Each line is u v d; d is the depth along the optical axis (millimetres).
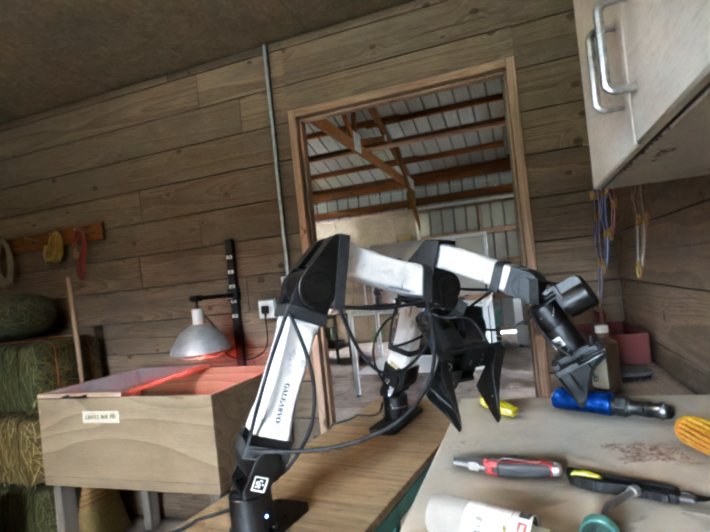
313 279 717
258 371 2385
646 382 1267
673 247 1176
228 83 2460
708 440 677
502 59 2011
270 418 692
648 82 478
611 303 1901
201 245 2538
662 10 415
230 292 2439
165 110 2594
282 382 708
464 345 774
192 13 2052
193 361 2571
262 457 671
